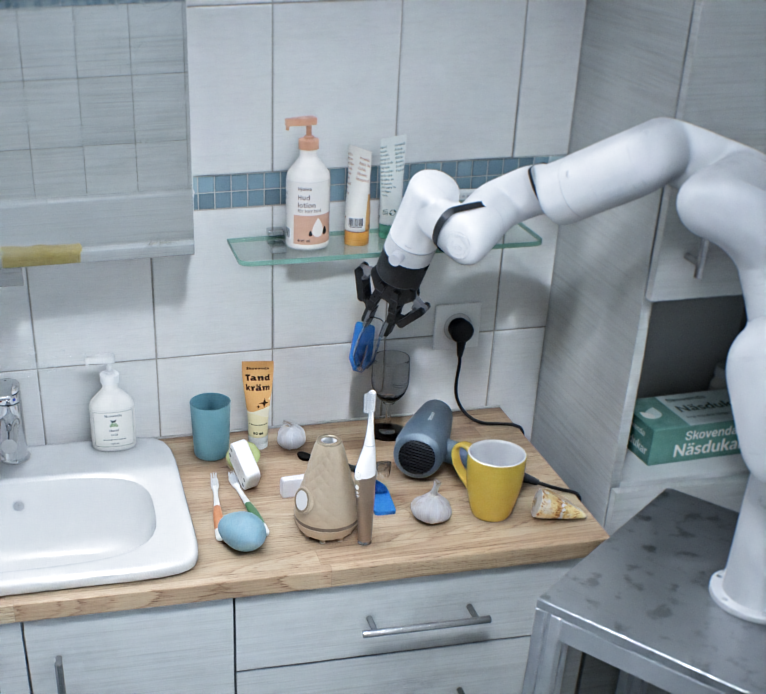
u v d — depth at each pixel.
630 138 1.356
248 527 1.641
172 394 1.959
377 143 1.792
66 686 1.678
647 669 1.440
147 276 1.844
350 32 1.699
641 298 1.661
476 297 1.957
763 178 1.325
